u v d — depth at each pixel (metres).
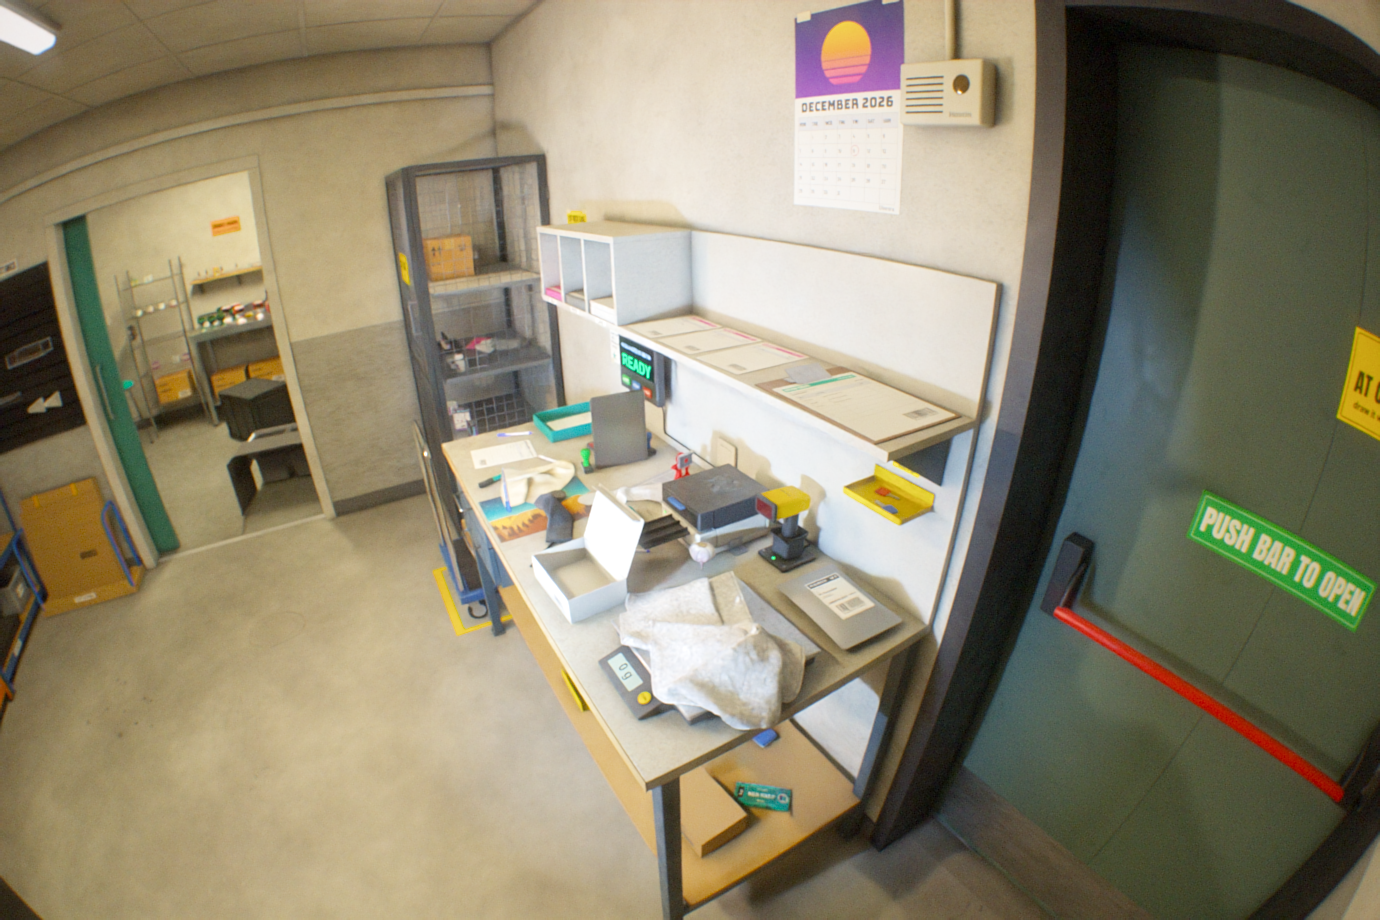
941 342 1.016
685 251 1.634
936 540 1.133
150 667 2.116
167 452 4.318
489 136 3.023
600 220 2.149
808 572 1.393
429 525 3.279
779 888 1.458
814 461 1.415
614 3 1.669
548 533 1.552
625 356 2.024
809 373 1.184
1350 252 0.483
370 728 1.982
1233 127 0.606
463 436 3.055
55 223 1.929
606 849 1.595
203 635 2.356
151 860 1.283
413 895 1.409
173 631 2.355
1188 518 0.858
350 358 3.098
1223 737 0.802
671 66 1.515
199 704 1.976
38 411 2.119
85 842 1.221
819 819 1.446
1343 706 0.548
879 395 1.092
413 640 2.432
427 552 3.038
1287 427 0.662
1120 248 0.868
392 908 1.359
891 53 0.929
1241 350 0.715
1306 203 0.534
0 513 2.140
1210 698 0.767
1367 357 0.497
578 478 1.843
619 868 1.537
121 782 1.531
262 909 1.261
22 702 1.693
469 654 2.368
